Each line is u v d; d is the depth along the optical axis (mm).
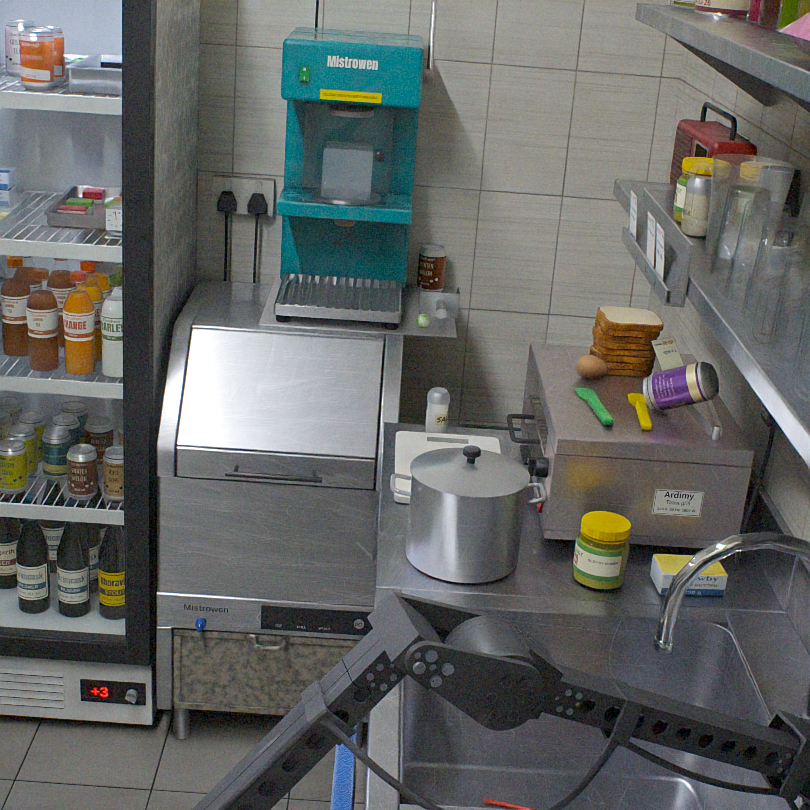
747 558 2139
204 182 3121
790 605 1962
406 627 1001
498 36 2995
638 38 2995
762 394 1401
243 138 3082
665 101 3047
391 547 2087
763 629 1923
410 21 2983
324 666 2877
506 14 2977
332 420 2713
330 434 2700
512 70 3023
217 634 2844
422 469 1998
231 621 2830
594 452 2055
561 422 2107
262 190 3097
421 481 1965
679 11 2142
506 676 1016
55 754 2890
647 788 1997
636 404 2183
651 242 1905
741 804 1776
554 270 3198
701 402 2245
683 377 2130
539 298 3224
